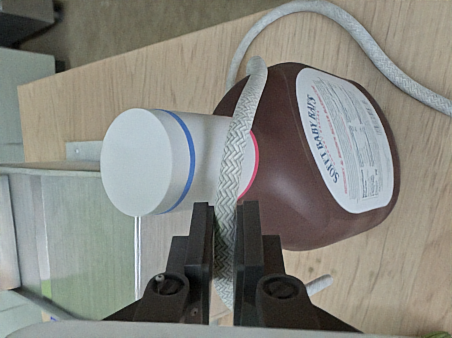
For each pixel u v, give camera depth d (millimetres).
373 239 297
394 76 255
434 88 248
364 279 309
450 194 255
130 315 107
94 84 497
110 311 341
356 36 265
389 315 302
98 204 313
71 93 538
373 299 308
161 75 411
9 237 449
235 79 349
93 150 527
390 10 254
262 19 310
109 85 476
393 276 293
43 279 427
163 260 317
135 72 438
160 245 309
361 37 263
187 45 378
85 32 1727
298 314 90
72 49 1827
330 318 95
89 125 526
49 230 388
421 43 247
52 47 1941
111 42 1621
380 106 272
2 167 408
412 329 293
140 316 98
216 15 1238
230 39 343
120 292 322
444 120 248
